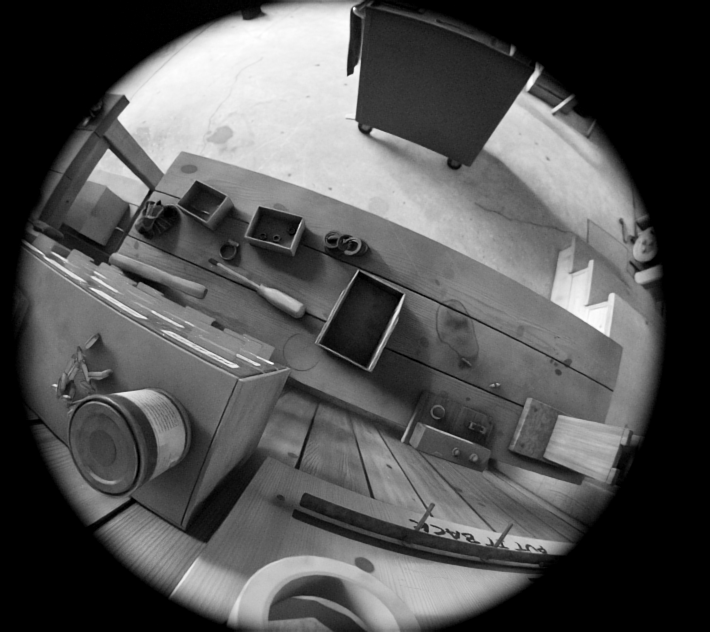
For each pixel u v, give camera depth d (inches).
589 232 61.87
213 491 10.41
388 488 21.53
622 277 53.29
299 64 67.79
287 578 4.87
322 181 61.59
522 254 60.32
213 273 22.54
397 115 51.82
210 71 67.47
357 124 64.29
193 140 63.12
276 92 65.75
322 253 22.24
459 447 18.08
